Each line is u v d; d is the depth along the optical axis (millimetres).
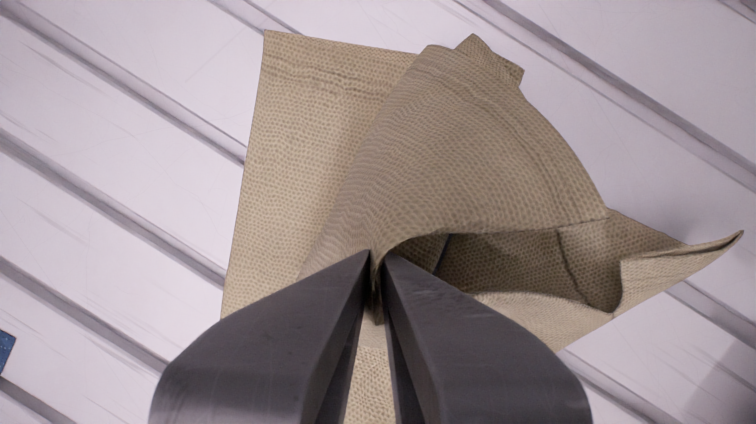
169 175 276
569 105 255
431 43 256
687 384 269
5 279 292
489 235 254
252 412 69
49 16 269
